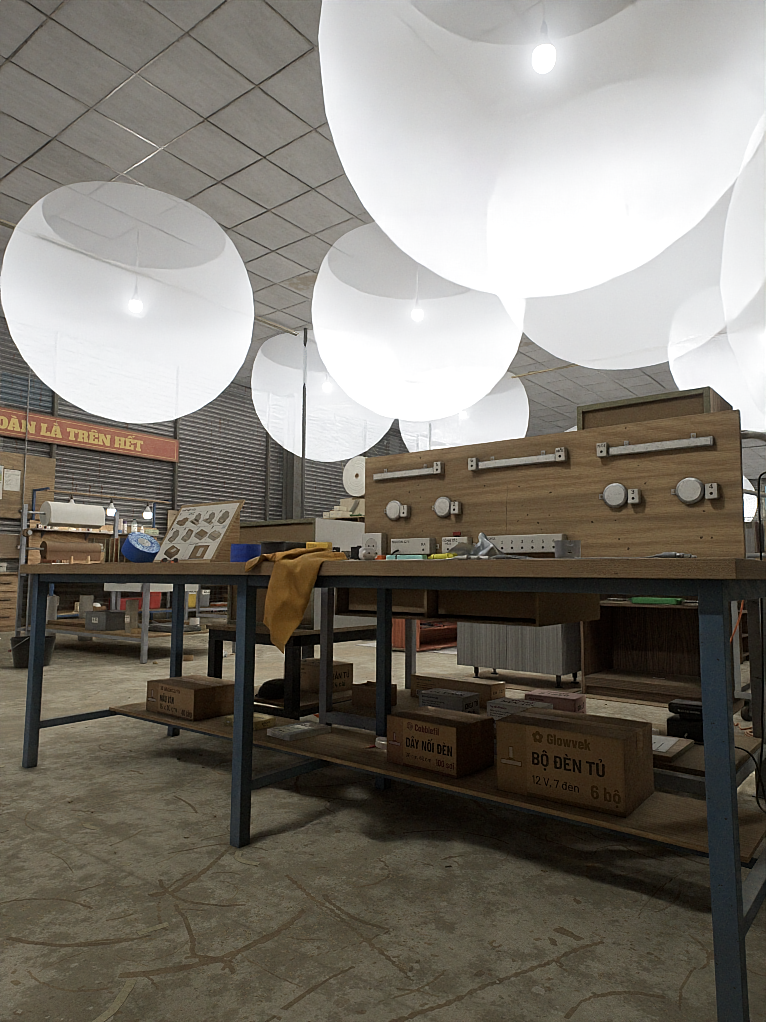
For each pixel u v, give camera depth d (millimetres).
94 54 4757
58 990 1249
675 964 1342
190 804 2225
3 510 9360
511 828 2031
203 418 12149
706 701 1176
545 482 1887
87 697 4127
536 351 10840
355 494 12257
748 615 2414
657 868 1772
